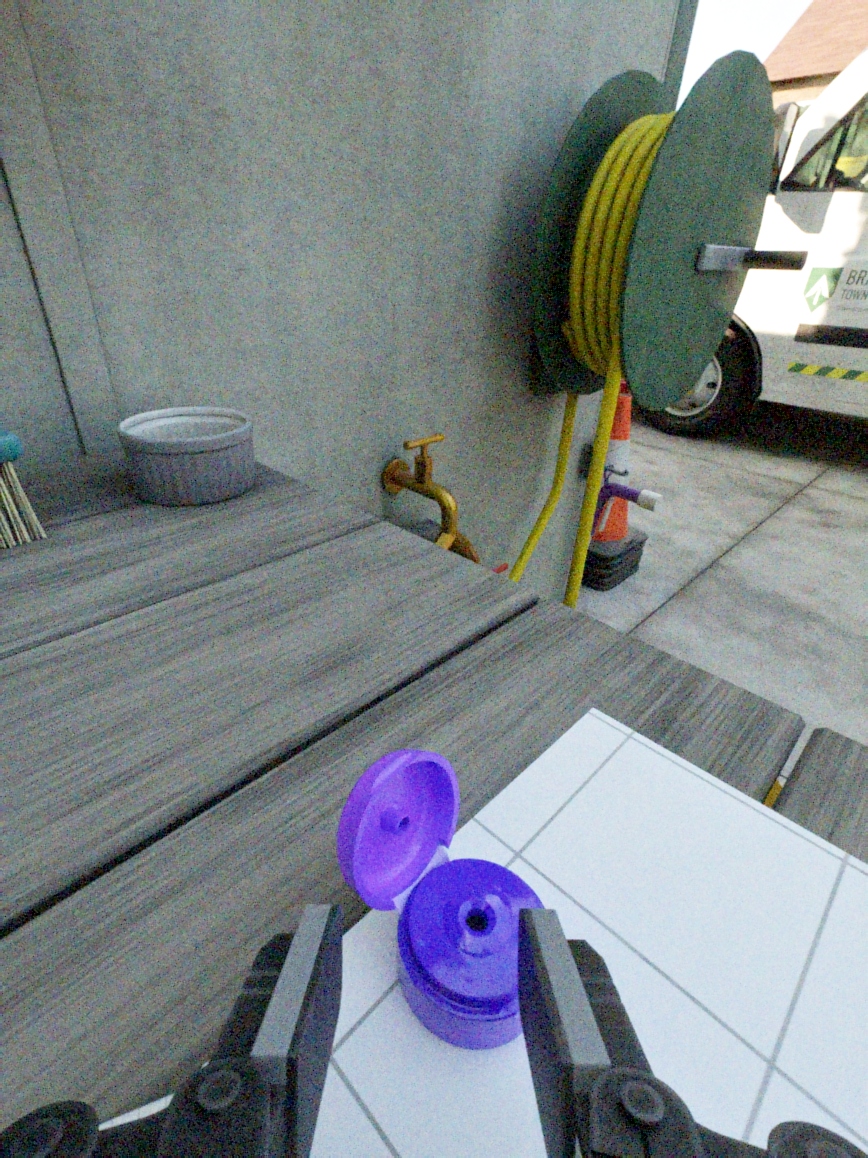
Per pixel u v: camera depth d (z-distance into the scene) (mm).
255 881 160
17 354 432
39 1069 123
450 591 301
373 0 517
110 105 415
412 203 627
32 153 393
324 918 106
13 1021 131
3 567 307
